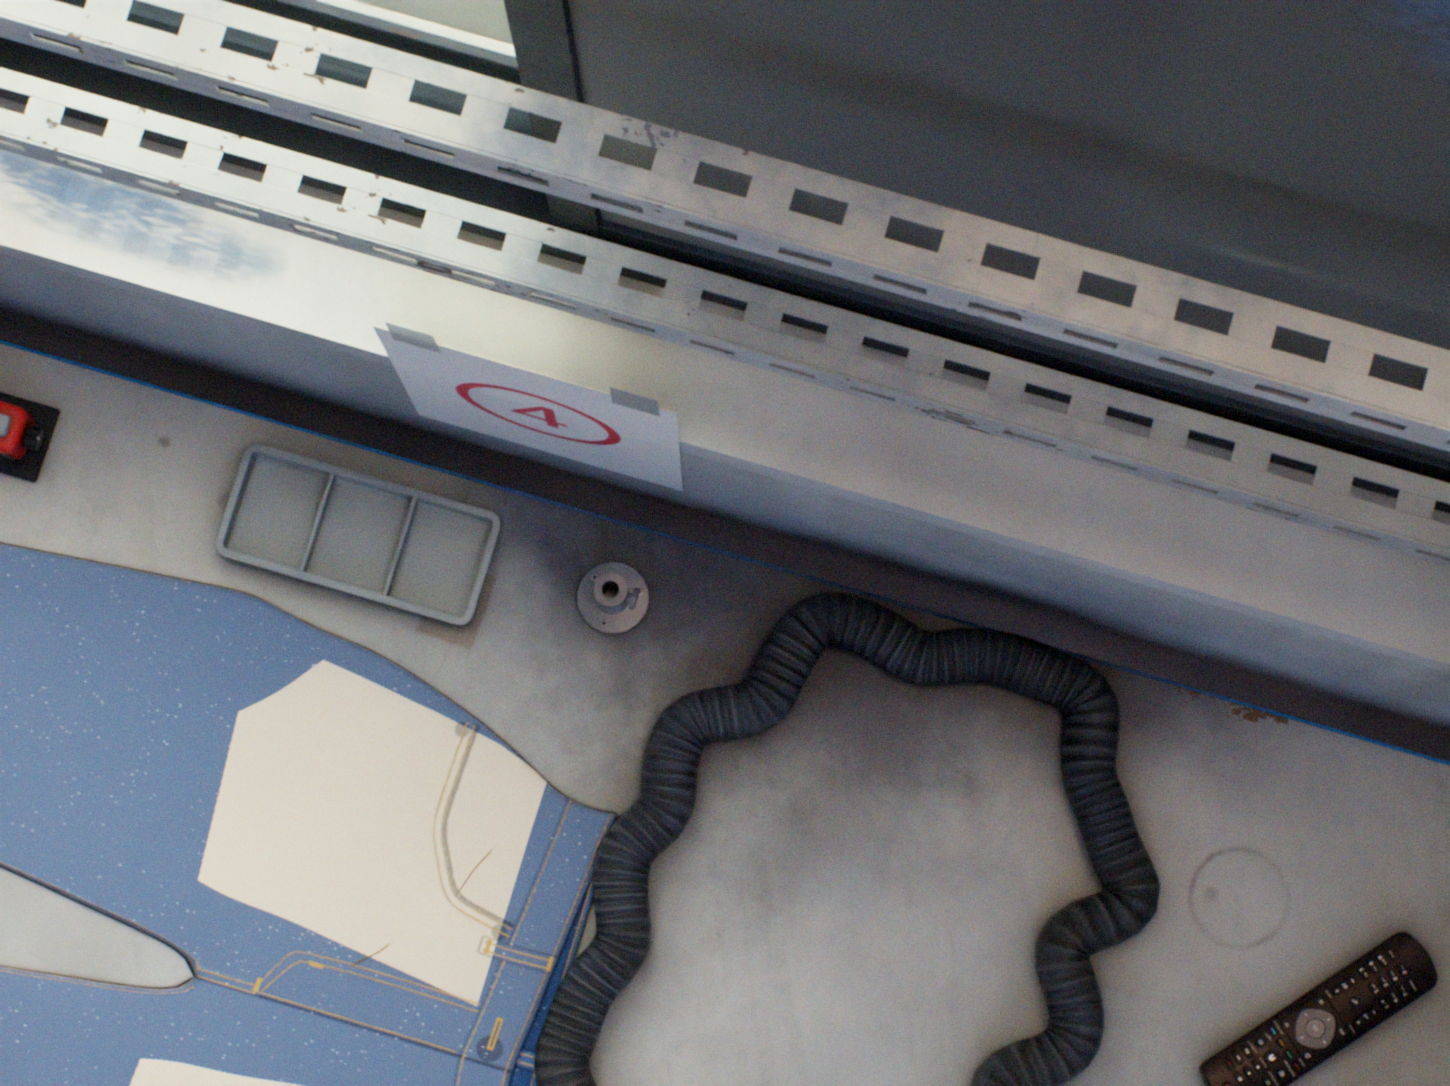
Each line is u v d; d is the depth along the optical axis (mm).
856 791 2200
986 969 2179
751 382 2007
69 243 2022
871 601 2199
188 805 2193
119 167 1731
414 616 2221
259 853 2188
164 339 2215
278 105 1476
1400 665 2036
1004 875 2190
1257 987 2177
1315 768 2202
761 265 1956
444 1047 2163
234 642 2213
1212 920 2185
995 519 1992
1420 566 1986
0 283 2183
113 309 2150
